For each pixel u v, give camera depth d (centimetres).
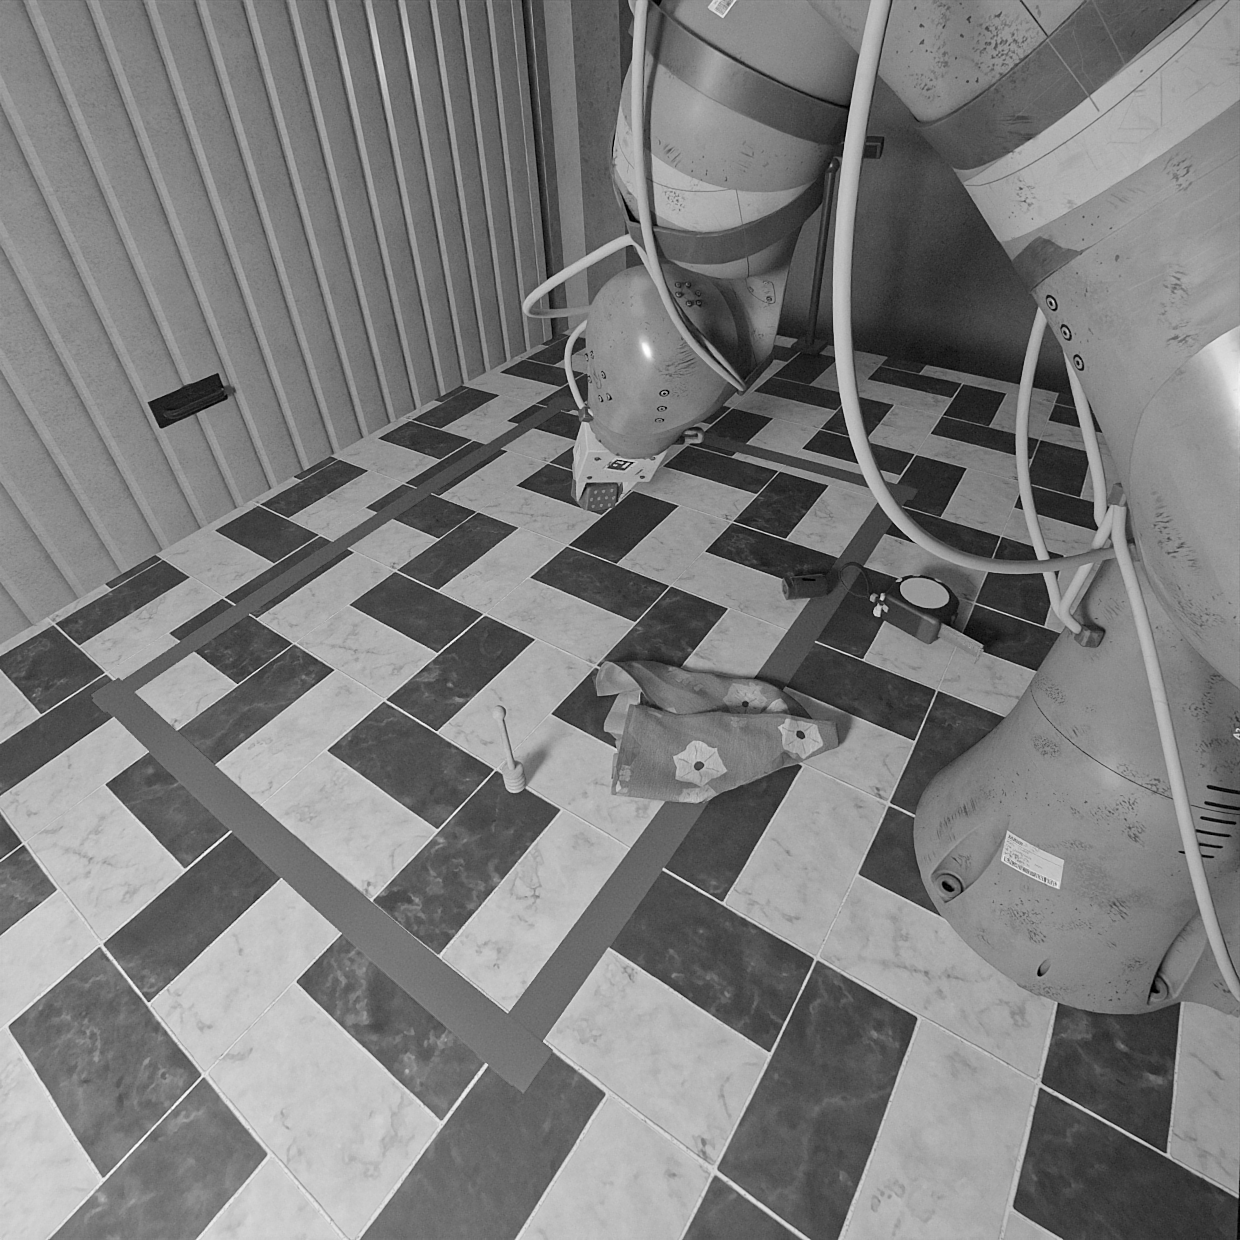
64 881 59.0
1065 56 22.7
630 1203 40.9
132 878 59.1
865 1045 46.9
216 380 141.2
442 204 171.5
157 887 58.4
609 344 53.7
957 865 54.2
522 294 207.7
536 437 118.1
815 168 38.3
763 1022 48.5
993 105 25.1
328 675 77.4
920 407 120.8
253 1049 48.4
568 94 181.1
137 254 120.8
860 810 61.3
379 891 57.6
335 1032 49.2
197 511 149.0
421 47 150.3
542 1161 42.8
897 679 72.8
